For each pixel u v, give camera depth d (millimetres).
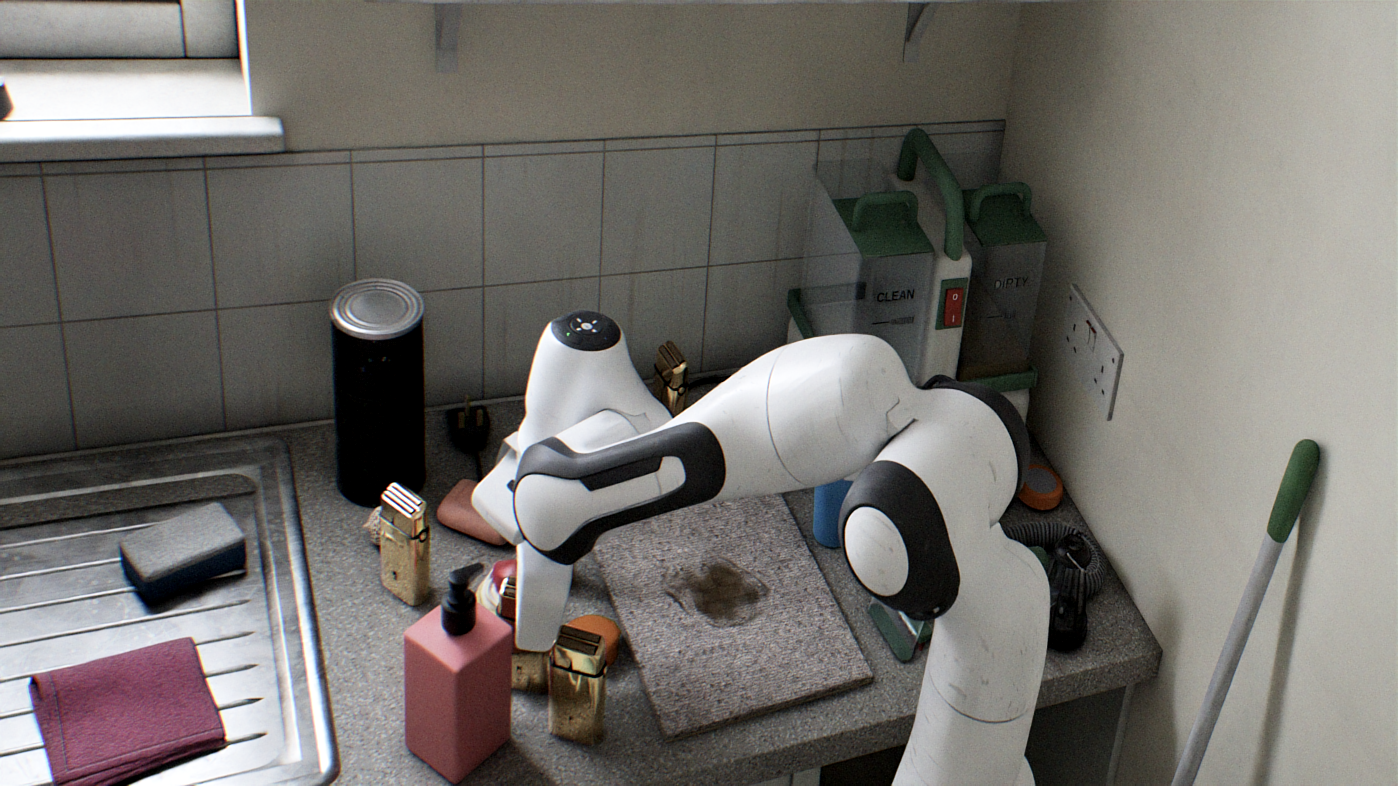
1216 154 1953
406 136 2014
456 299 2132
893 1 1950
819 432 1469
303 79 1929
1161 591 2145
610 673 1911
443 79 2005
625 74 2113
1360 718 1795
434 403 2183
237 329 2016
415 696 1735
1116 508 2232
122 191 1886
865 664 1995
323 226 2008
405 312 1966
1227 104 1924
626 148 2151
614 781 1800
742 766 1868
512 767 1785
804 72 2236
